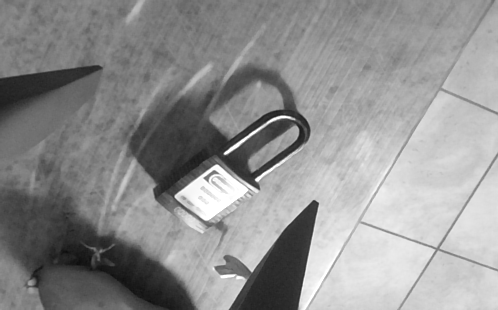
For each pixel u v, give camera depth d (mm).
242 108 417
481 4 413
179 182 406
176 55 395
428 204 1424
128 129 409
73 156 410
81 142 407
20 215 419
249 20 394
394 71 423
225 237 451
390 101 431
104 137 408
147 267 450
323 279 479
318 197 450
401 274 1483
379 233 1433
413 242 1455
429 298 1521
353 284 1473
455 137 1371
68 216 412
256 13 393
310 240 158
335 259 474
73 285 409
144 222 437
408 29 413
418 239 1454
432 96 436
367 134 438
